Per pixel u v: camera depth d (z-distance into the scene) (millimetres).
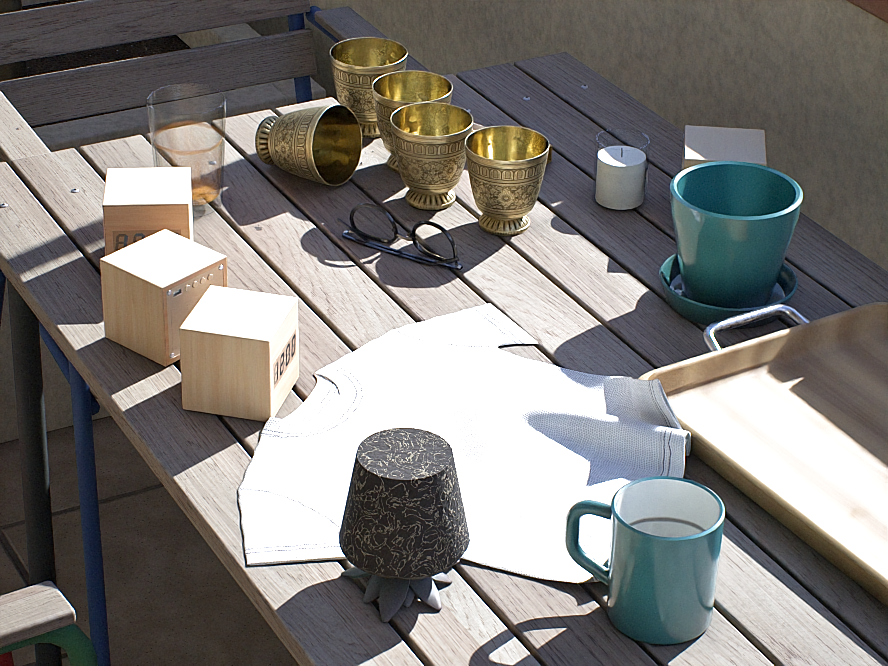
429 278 2107
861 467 1828
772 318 2039
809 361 1975
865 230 2303
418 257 2137
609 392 1922
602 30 2684
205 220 2204
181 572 2929
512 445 1845
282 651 2788
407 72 2312
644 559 1589
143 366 1958
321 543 1726
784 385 1939
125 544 2981
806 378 1950
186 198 2065
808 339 1983
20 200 2235
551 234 2190
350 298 2071
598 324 2037
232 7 2847
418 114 2245
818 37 2301
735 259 2000
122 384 1931
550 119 2427
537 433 1869
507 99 2472
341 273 2113
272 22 3597
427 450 1634
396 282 2099
